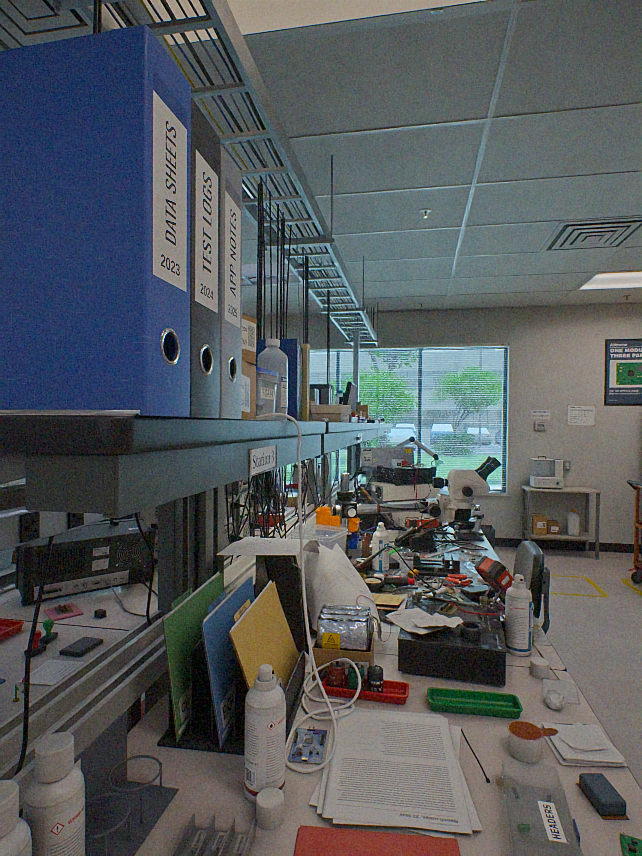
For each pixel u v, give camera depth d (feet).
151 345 1.371
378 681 3.490
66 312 1.396
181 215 1.523
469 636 3.832
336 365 20.290
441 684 3.707
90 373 1.382
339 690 3.499
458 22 5.500
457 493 6.801
